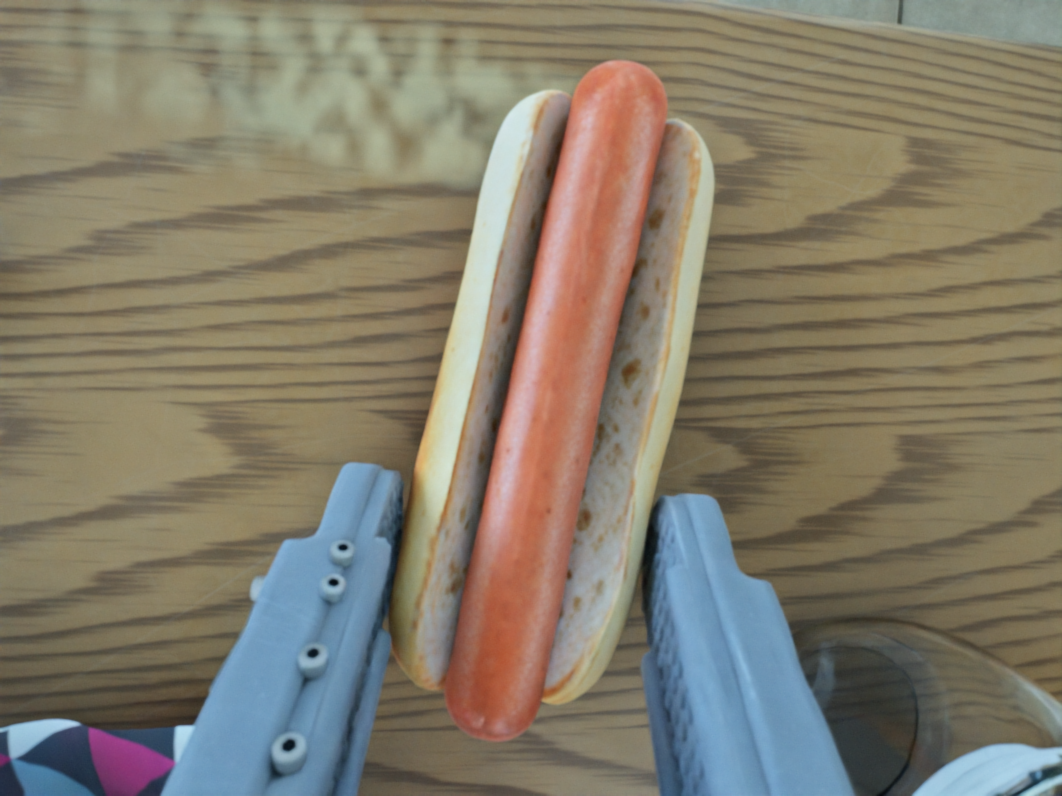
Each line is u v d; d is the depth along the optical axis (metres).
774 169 0.164
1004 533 0.175
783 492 0.167
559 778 0.163
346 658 0.092
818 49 0.164
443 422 0.129
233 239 0.149
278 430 0.152
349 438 0.154
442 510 0.125
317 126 0.151
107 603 0.149
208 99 0.148
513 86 0.156
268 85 0.149
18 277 0.144
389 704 0.157
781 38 0.163
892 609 0.172
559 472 0.124
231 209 0.149
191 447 0.150
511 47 0.155
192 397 0.150
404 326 0.155
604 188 0.121
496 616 0.120
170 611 0.151
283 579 0.101
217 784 0.074
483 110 0.155
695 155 0.127
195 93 0.147
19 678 0.147
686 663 0.099
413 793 0.159
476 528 0.138
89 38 0.144
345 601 0.099
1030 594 0.177
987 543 0.175
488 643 0.120
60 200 0.145
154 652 0.151
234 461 0.151
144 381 0.148
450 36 0.154
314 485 0.153
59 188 0.145
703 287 0.163
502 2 0.155
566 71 0.157
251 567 0.152
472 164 0.155
